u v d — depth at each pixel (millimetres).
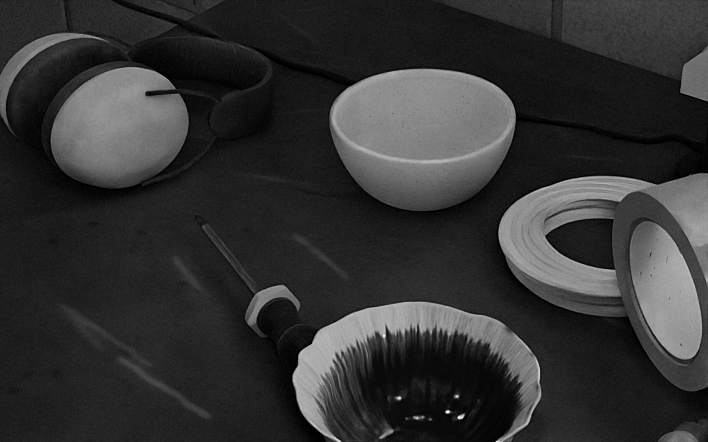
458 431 755
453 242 913
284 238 922
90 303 872
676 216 739
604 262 892
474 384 754
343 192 964
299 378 714
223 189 971
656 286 817
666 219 747
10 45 1654
